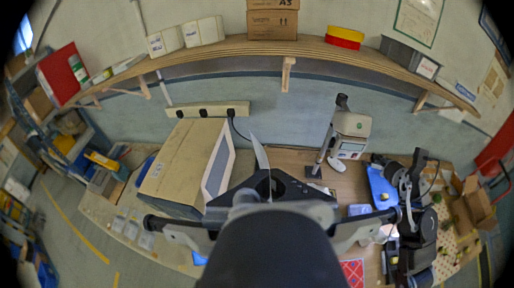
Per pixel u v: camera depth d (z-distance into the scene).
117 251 1.039
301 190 0.105
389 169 0.287
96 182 0.663
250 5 0.237
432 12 0.158
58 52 0.239
